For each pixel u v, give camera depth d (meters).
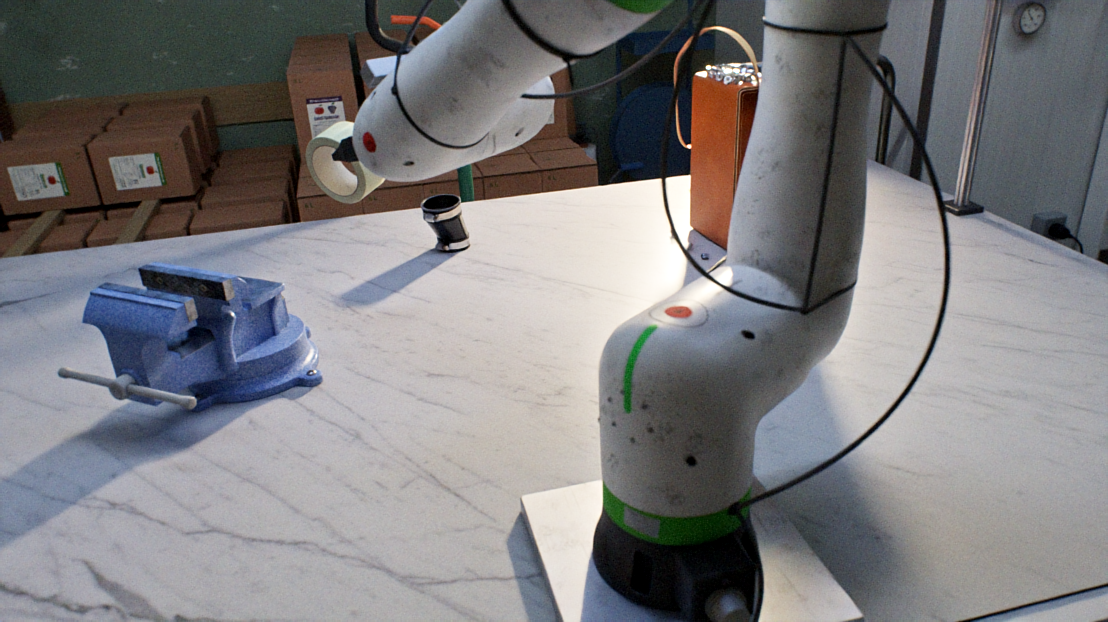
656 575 0.731
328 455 0.999
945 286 0.577
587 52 0.661
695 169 1.562
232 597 0.798
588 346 1.217
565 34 0.629
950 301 1.300
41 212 2.581
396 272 1.494
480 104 0.740
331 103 2.428
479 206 1.804
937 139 2.310
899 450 0.962
